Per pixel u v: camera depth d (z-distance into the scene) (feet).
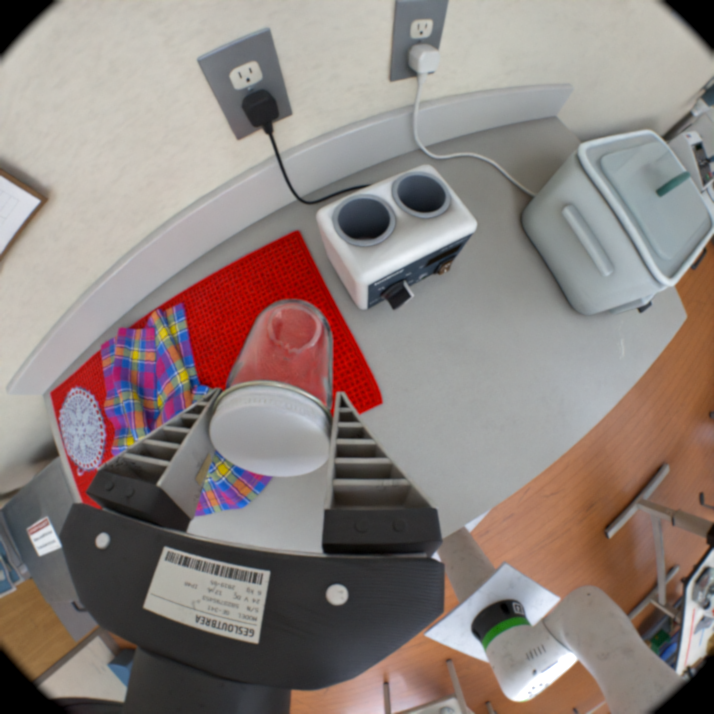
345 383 1.307
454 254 1.164
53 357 1.173
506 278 1.360
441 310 1.346
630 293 0.910
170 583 0.169
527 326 1.329
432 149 1.462
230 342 1.340
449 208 0.963
